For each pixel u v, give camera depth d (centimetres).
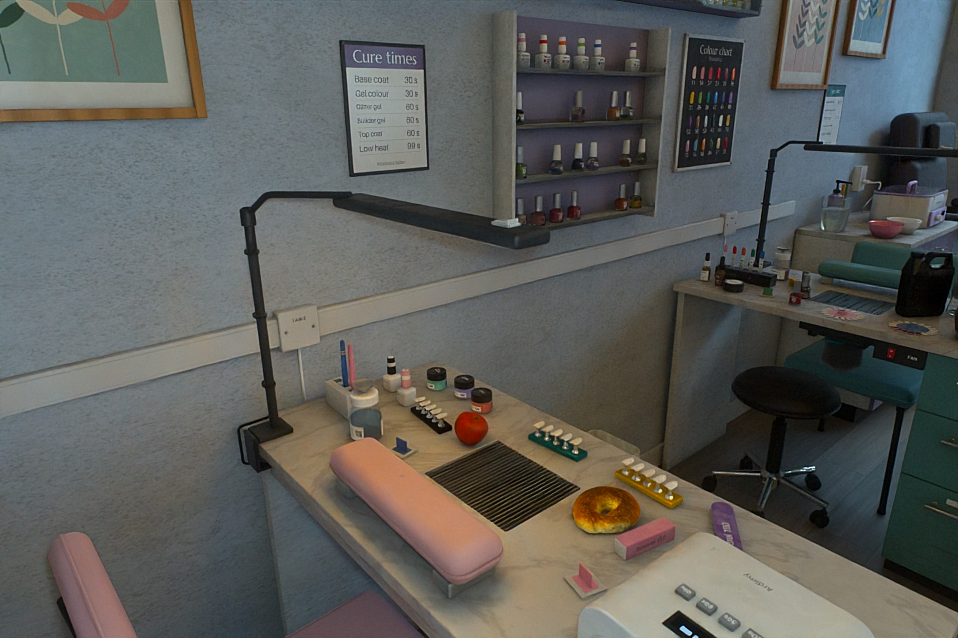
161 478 122.0
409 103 137.0
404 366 154.6
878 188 305.8
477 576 83.6
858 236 263.4
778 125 248.7
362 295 141.8
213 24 108.9
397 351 152.1
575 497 102.2
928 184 322.7
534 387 189.1
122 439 115.5
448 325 160.8
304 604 145.1
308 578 144.1
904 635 75.3
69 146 99.7
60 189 100.3
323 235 132.0
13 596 109.9
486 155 155.5
